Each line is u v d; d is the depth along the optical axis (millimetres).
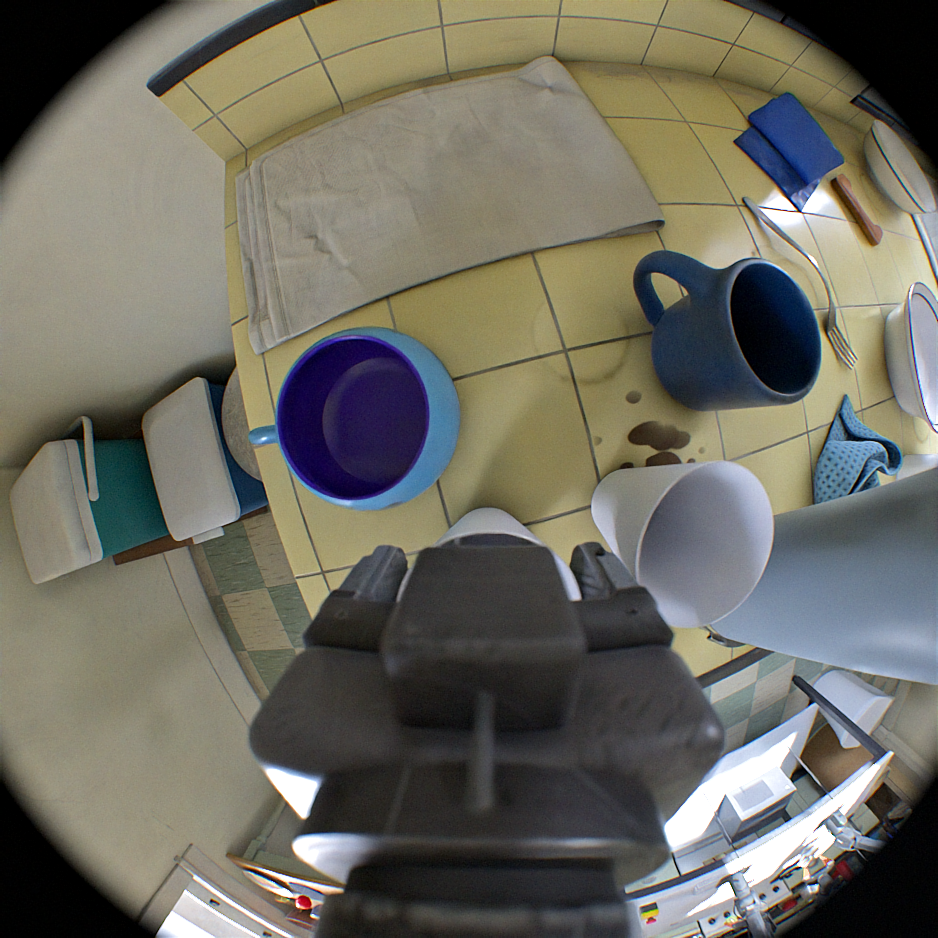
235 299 223
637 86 178
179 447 624
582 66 179
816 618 84
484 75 181
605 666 61
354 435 223
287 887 611
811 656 90
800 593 94
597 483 224
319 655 67
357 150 198
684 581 157
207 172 215
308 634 75
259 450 234
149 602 958
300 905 552
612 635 71
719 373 145
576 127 181
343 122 193
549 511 228
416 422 220
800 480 214
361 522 236
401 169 200
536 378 219
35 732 289
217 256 357
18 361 242
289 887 609
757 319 163
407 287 213
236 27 74
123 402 611
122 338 398
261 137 199
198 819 651
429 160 198
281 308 214
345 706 53
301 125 200
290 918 541
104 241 207
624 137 190
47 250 151
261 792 1024
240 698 1212
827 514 95
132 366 497
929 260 153
